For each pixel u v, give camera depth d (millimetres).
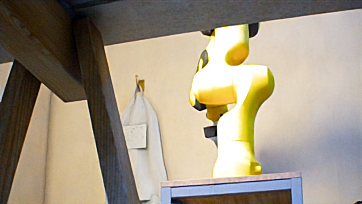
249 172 1717
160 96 3376
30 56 675
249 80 1889
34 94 756
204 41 3418
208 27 781
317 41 3232
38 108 3406
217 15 755
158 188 3116
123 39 806
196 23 772
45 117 3477
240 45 1974
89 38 719
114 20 762
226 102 1932
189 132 3256
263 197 1792
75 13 741
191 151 3216
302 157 3041
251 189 1631
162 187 1679
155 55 3473
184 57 3418
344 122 3041
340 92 3100
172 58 3437
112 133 668
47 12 675
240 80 1894
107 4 728
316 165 3006
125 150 692
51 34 681
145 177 3149
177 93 3354
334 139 3026
